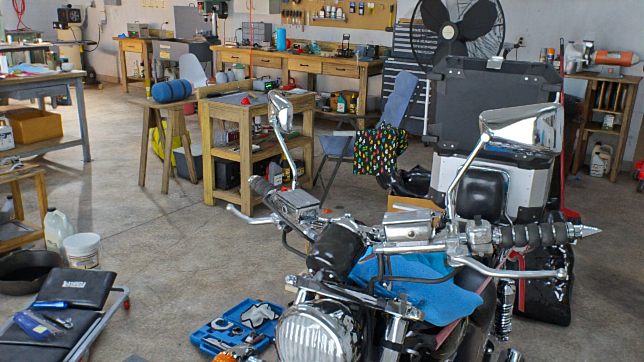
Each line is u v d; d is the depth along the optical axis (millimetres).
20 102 7891
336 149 4271
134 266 3374
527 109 885
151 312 2903
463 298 1236
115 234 3803
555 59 5472
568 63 5175
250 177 1348
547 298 2864
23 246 3587
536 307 2875
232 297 3067
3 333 2490
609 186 5079
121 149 5774
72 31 9261
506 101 1925
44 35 9656
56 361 2322
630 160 5496
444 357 1171
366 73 6170
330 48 7069
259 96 4237
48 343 2437
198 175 4904
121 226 3928
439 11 4299
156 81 8335
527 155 1950
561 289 2853
